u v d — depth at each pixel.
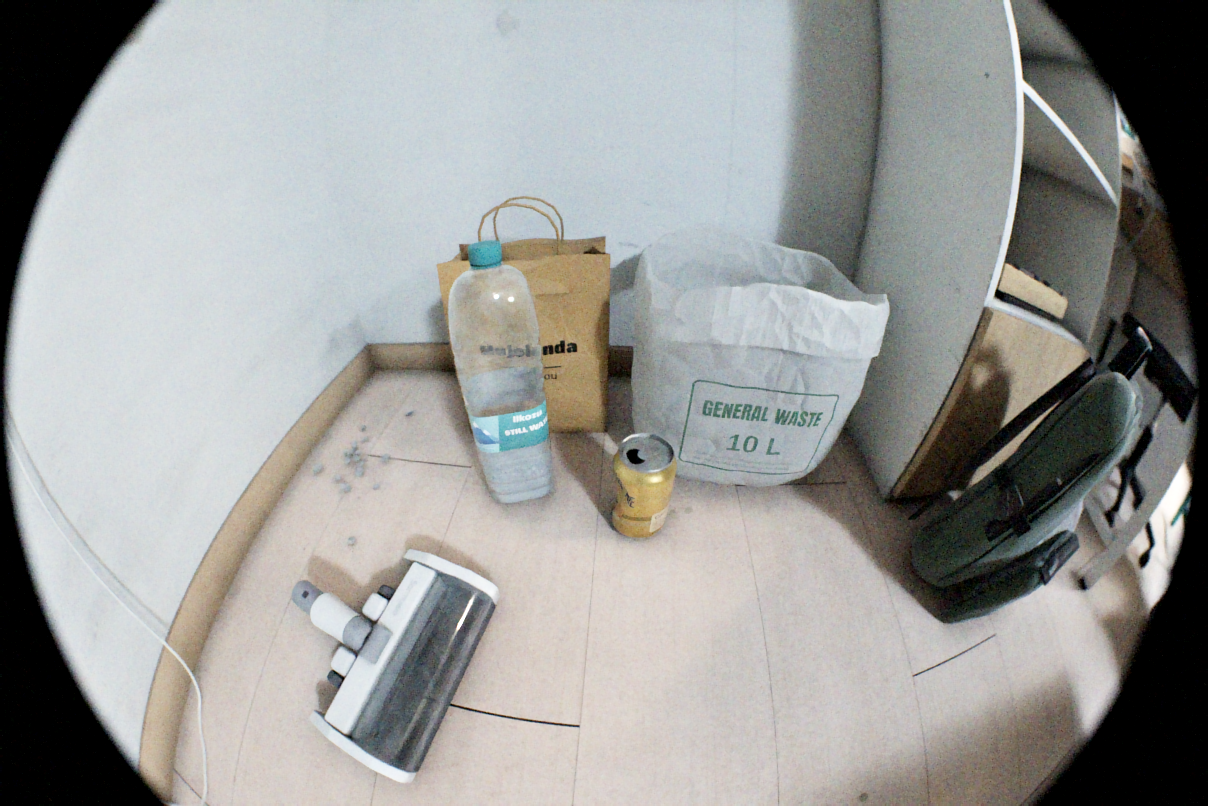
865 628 0.306
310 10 0.238
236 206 0.302
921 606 0.307
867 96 0.360
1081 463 0.121
